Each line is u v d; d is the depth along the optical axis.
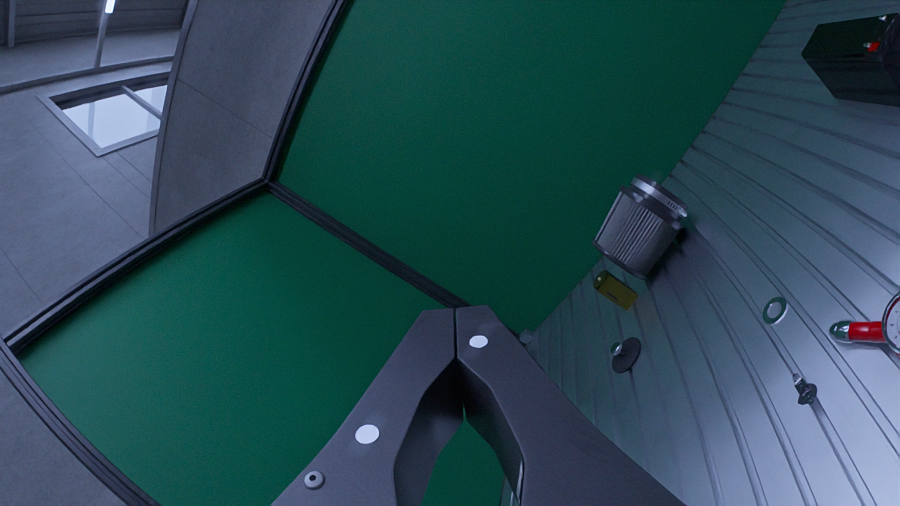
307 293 0.835
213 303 0.673
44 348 0.389
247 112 1.124
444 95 0.847
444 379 0.089
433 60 0.816
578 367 0.732
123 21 3.538
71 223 1.594
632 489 0.054
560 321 0.957
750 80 0.607
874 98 0.268
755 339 0.359
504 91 0.815
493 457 0.741
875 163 0.261
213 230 0.809
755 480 0.261
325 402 0.655
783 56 0.510
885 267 0.217
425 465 0.084
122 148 2.250
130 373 0.471
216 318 0.653
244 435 0.522
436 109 0.865
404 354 0.094
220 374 0.577
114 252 1.685
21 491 0.686
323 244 0.991
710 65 0.671
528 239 0.956
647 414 0.470
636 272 0.631
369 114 0.903
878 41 0.210
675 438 0.393
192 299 0.649
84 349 0.440
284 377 0.647
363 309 0.891
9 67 1.937
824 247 0.308
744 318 0.394
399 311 0.951
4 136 1.551
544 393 0.078
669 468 0.370
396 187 0.972
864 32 0.232
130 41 3.490
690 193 0.696
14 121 1.680
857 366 0.211
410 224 1.009
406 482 0.072
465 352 0.093
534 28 0.738
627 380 0.561
